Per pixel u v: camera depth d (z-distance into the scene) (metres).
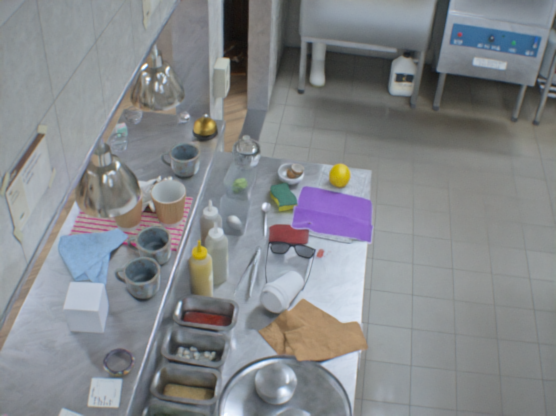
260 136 4.010
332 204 2.340
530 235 3.500
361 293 2.064
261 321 1.972
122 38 1.383
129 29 1.418
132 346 1.706
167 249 1.878
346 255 2.177
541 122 4.270
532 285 3.244
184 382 1.761
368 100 4.336
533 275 3.292
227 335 1.863
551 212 3.639
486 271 3.302
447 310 3.115
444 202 3.659
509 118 4.279
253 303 2.019
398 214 3.575
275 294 1.936
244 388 1.801
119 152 2.268
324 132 4.065
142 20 1.497
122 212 1.539
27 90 0.987
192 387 1.764
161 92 1.815
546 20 3.719
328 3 3.880
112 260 1.916
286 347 1.888
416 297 3.167
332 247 2.200
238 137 3.994
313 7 3.912
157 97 1.816
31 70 0.990
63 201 1.182
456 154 3.972
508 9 3.718
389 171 3.828
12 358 1.653
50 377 1.621
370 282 3.225
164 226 2.016
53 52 1.058
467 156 3.964
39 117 1.044
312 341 1.899
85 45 1.189
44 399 1.574
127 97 4.254
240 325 1.958
